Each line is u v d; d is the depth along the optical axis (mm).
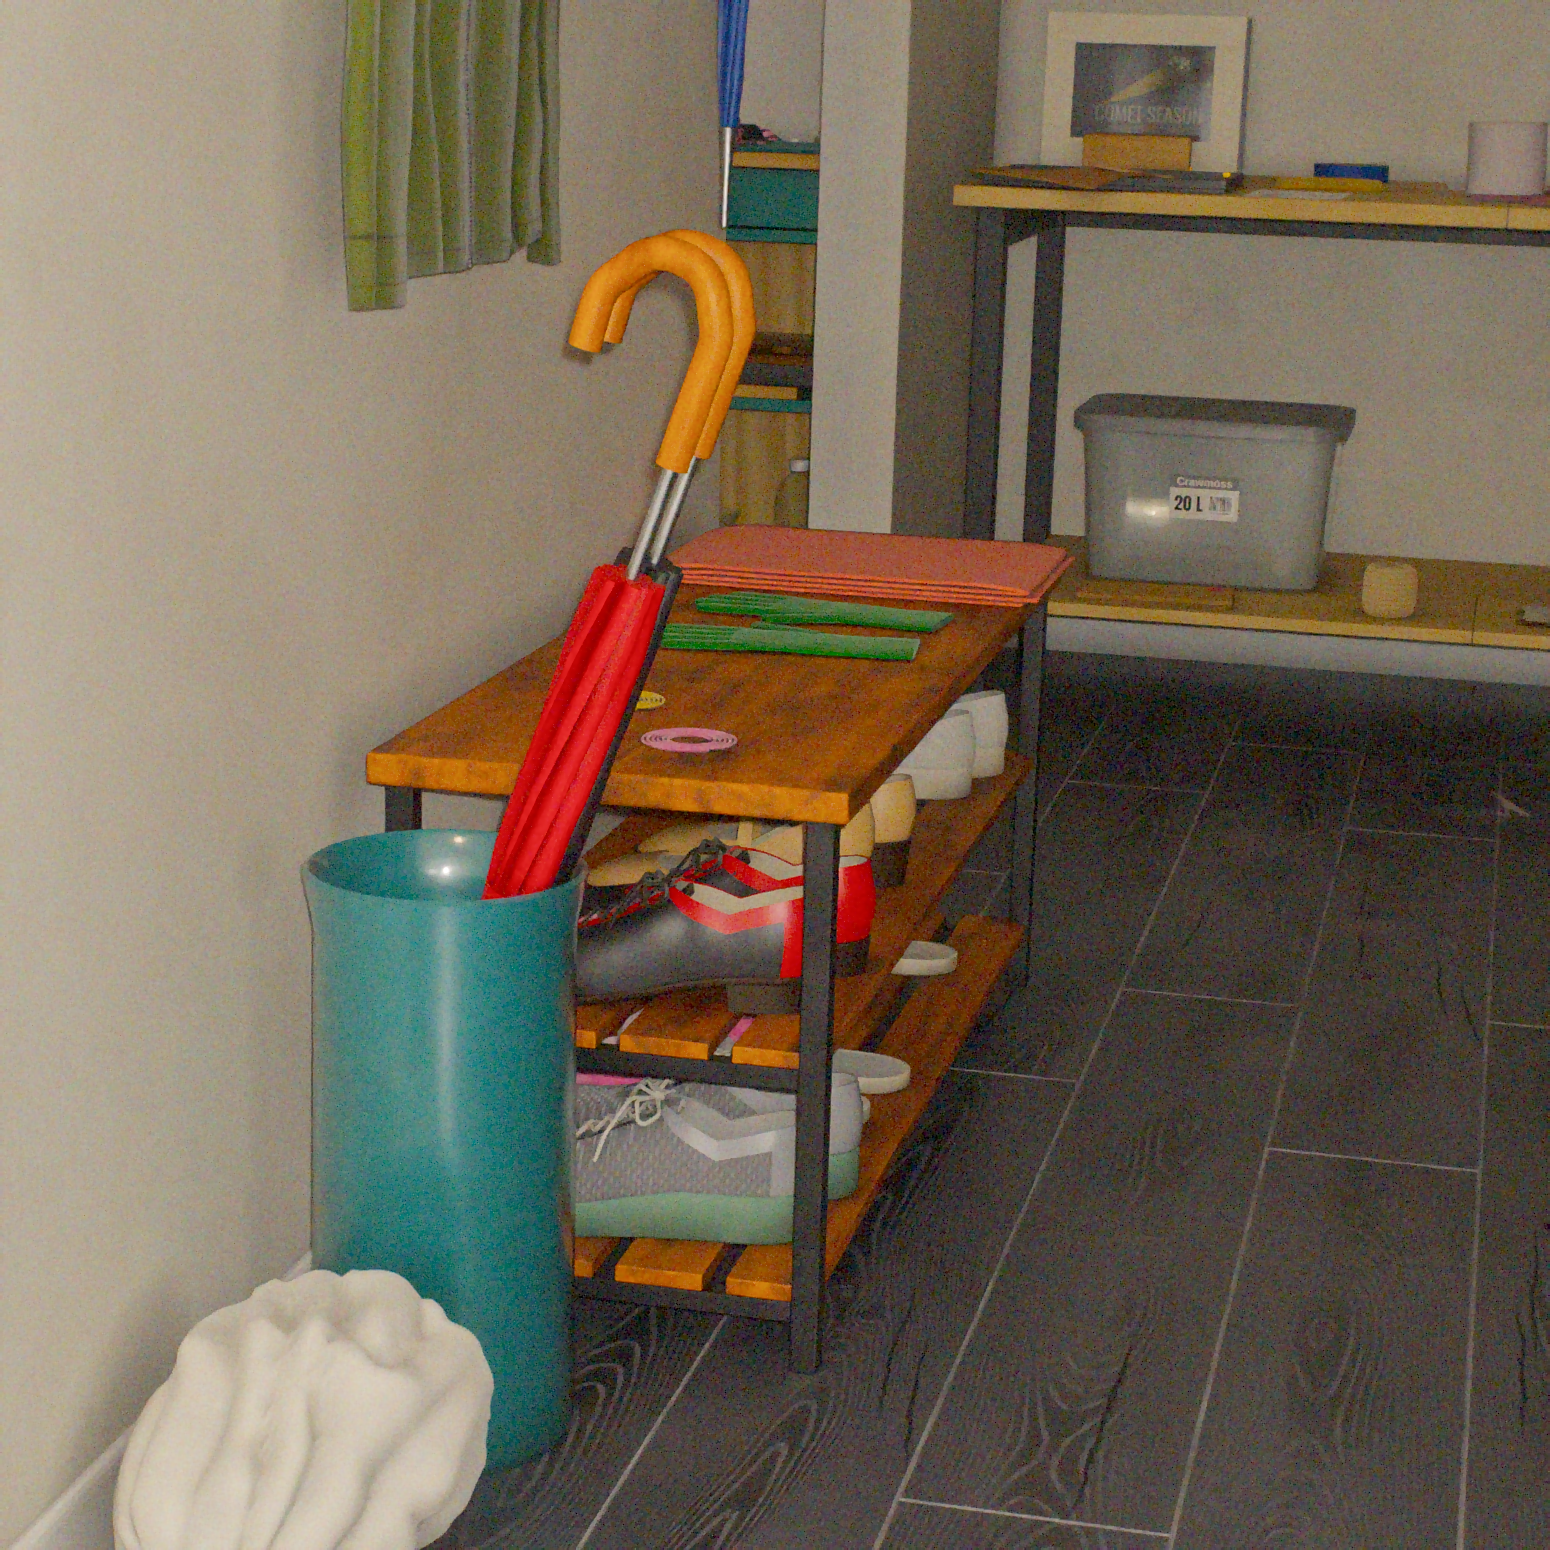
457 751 2364
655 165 3095
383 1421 1976
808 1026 2334
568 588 2923
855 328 4398
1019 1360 2435
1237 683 4974
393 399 2423
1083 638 5179
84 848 1949
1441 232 4830
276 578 2220
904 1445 2284
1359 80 4889
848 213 4364
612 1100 2597
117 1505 1985
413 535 2493
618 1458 2251
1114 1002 3335
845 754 2391
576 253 2860
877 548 3214
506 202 2470
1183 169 4606
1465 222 4225
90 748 1946
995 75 4996
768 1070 2351
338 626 2347
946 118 4610
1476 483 4985
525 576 2790
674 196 3174
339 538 2334
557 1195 2209
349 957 2138
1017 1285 2579
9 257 1789
